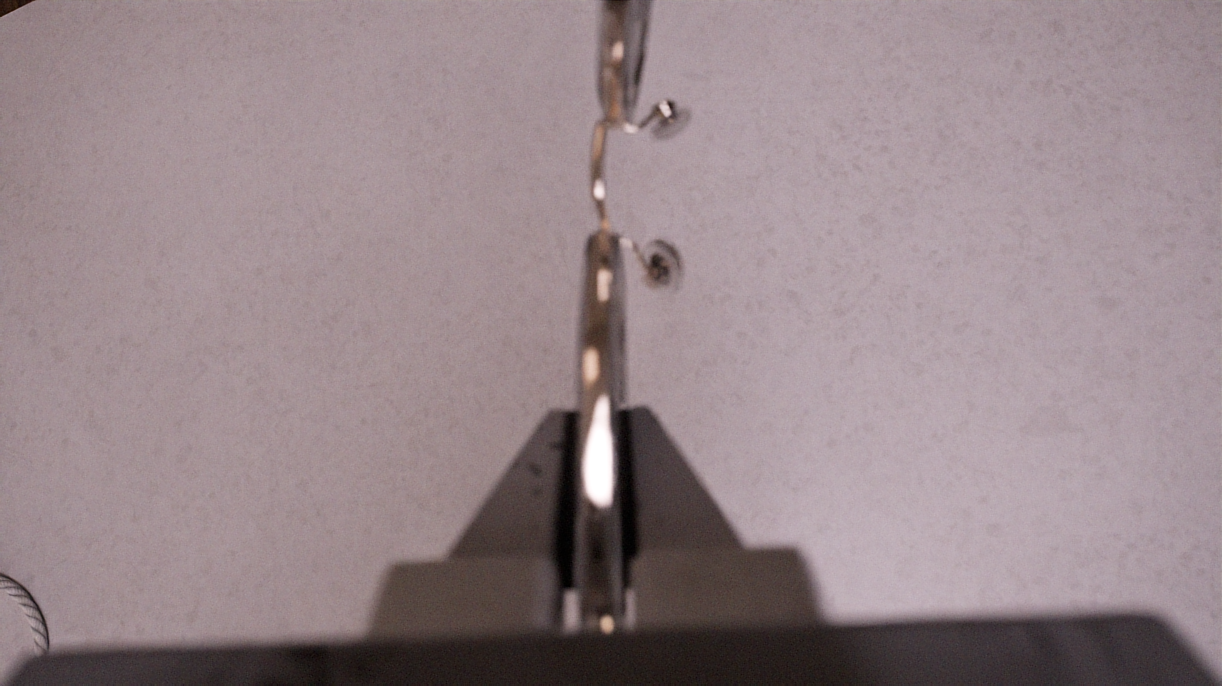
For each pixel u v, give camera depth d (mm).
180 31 389
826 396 296
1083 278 289
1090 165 298
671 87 336
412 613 59
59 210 378
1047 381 284
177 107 379
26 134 392
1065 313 288
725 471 296
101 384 352
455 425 319
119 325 357
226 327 347
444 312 331
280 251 351
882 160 313
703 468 298
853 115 319
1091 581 267
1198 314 280
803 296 306
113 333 357
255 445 332
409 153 351
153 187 371
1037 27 314
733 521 292
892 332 297
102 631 325
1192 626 259
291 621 312
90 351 357
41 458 349
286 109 368
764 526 289
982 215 301
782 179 318
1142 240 289
